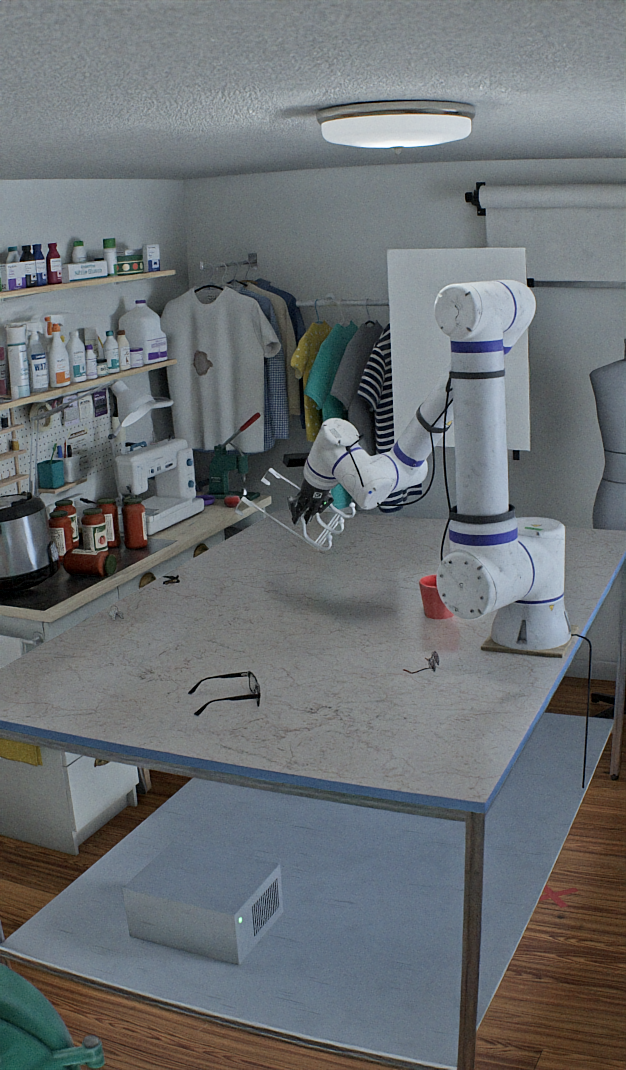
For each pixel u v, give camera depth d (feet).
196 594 10.686
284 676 8.633
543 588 8.705
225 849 10.360
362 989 8.166
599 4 3.890
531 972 9.297
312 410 14.828
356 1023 7.758
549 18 4.226
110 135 8.590
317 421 14.916
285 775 7.074
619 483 13.206
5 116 6.626
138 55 4.845
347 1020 7.800
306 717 7.882
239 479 17.248
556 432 15.009
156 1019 8.934
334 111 7.429
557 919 10.064
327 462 9.310
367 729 7.638
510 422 12.678
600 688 15.284
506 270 12.241
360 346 14.257
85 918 9.247
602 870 10.820
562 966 9.332
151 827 10.810
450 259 12.478
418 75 6.015
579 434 14.879
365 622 9.716
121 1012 9.030
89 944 8.862
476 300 7.739
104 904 9.466
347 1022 7.776
